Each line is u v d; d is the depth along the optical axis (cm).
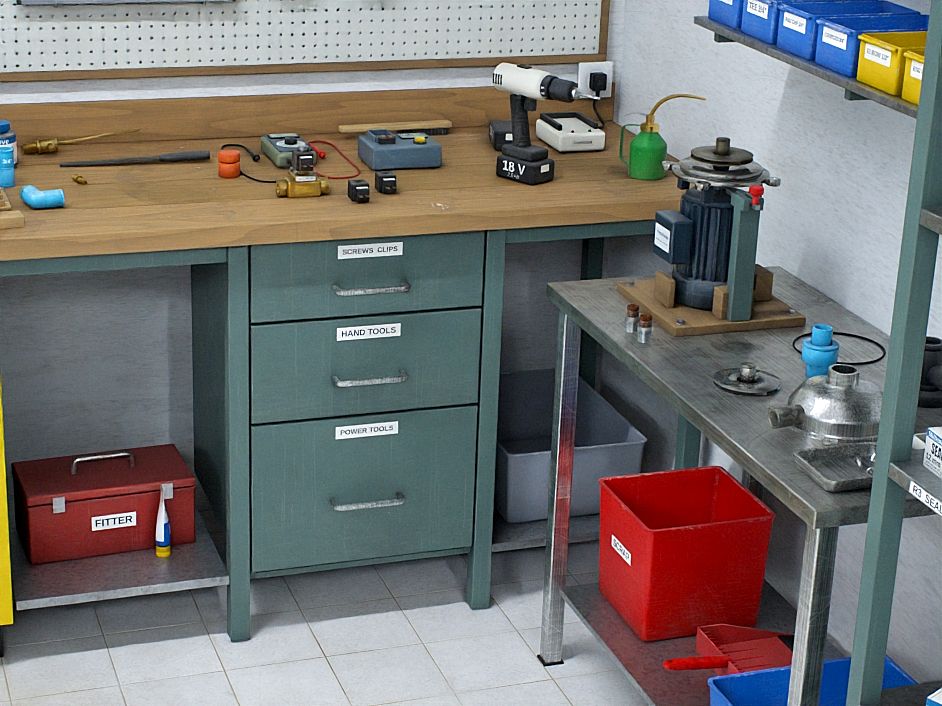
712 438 295.6
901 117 329.0
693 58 404.4
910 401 255.6
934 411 303.6
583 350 456.8
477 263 374.8
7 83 395.9
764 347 329.1
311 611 400.0
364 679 374.5
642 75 429.9
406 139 397.6
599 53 435.2
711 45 395.8
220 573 382.3
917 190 245.7
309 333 367.9
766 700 326.0
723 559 355.1
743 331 336.5
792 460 282.7
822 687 329.2
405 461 384.7
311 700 366.3
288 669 377.0
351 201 369.7
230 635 385.7
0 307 411.7
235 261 357.8
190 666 376.7
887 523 261.5
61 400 423.6
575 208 373.3
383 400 378.3
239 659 380.0
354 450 380.0
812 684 279.4
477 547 397.4
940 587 329.5
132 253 351.2
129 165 388.5
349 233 359.3
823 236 357.9
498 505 413.1
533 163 384.4
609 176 394.9
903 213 330.9
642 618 355.1
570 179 391.5
